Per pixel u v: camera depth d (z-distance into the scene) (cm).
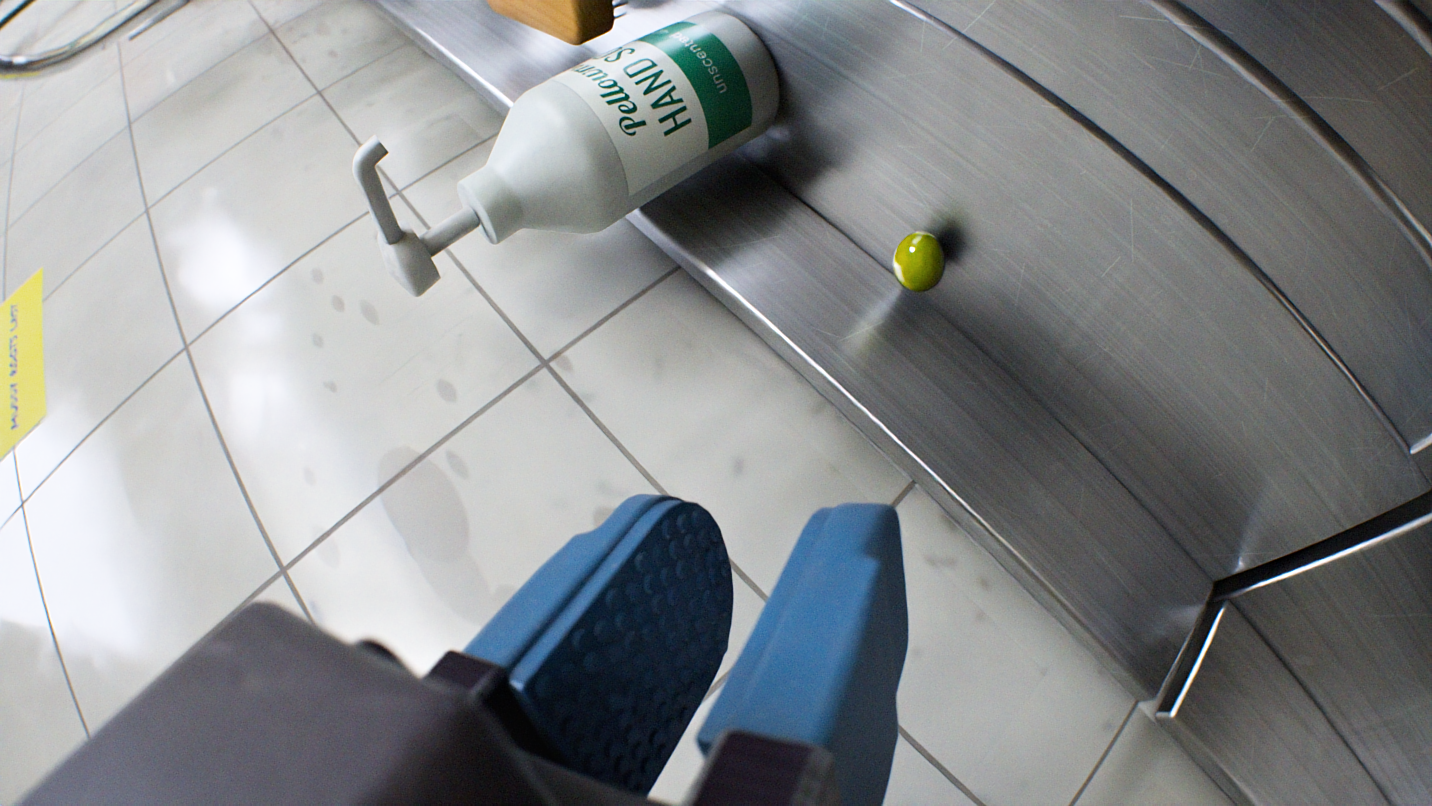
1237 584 22.4
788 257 29.3
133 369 25.8
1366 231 11.4
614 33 33.5
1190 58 13.3
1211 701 20.2
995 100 19.5
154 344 26.6
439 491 24.6
